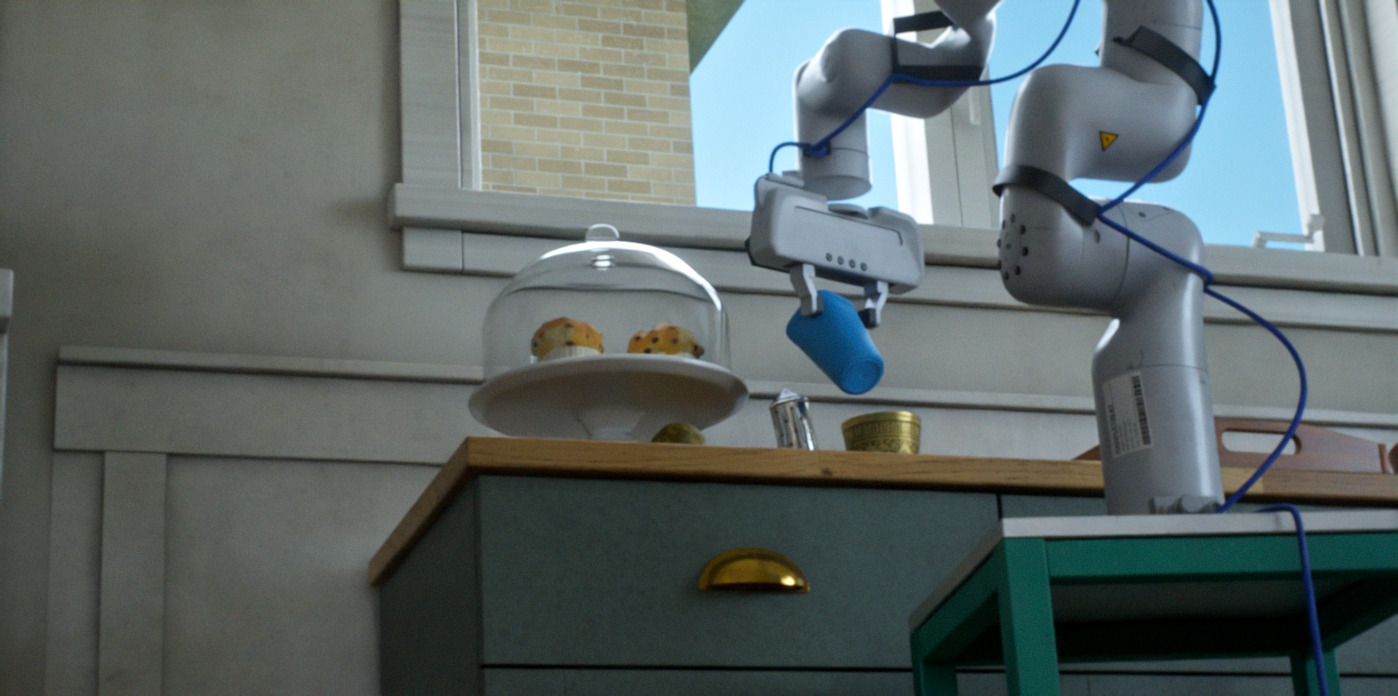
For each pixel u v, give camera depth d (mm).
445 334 2574
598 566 2058
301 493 2463
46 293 2446
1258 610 2021
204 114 2567
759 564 2081
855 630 2117
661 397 2308
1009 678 1714
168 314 2480
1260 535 1763
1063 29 2232
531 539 2046
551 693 2007
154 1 2591
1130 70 1961
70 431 2396
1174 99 1958
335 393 2500
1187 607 1993
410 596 2290
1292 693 2241
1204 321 2902
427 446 2514
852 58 2262
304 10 2646
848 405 2693
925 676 1993
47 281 2450
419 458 2506
